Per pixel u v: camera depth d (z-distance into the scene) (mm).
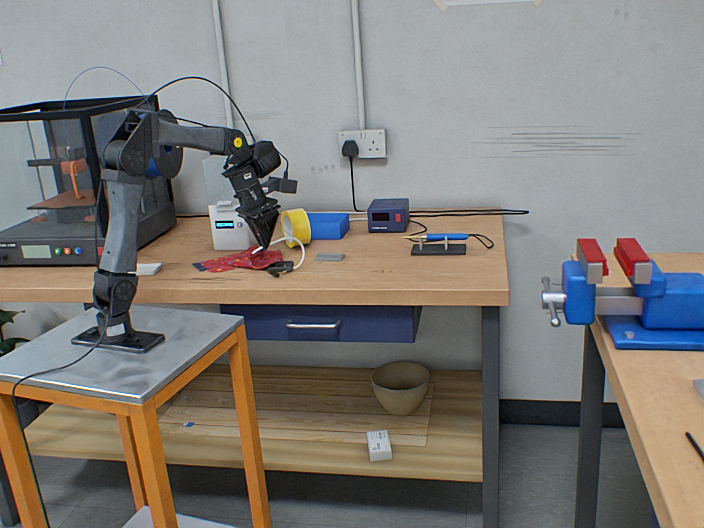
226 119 2186
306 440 1961
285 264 1705
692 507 631
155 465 1196
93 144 1688
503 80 1989
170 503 1244
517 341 2257
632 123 1962
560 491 2004
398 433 1960
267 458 1890
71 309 2549
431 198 2148
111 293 1306
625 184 2023
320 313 1585
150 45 2151
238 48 2102
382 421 2027
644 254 934
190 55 2138
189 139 1380
